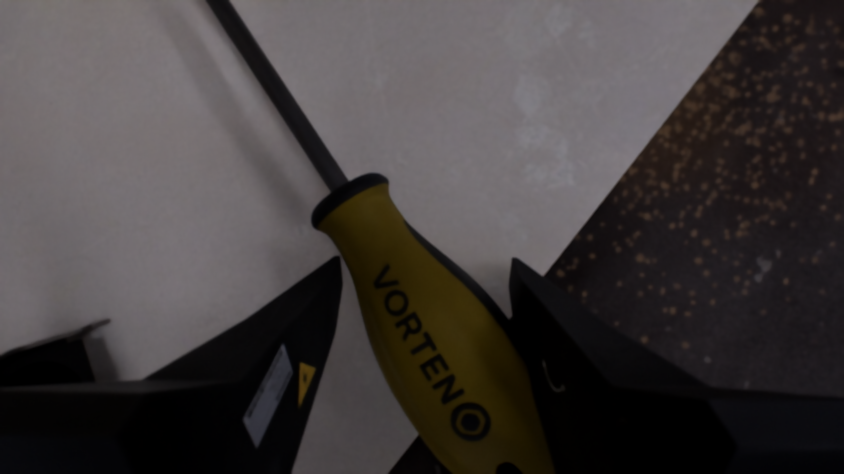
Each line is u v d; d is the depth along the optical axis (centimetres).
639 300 13.2
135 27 15.8
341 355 14.7
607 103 12.9
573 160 13.1
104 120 16.2
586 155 13.1
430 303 10.7
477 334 10.7
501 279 13.7
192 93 15.4
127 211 16.1
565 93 13.1
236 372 7.4
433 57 13.8
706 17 12.3
